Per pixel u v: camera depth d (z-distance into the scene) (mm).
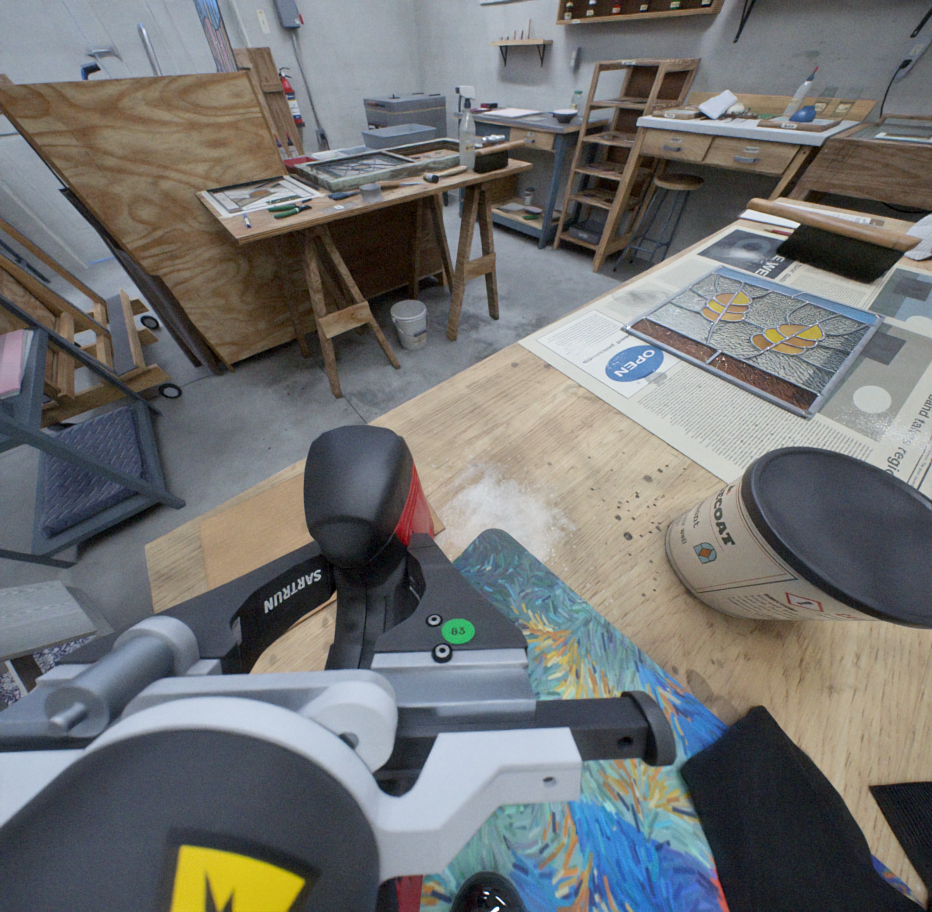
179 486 1342
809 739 208
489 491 330
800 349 455
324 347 1429
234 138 1224
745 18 1620
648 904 169
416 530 162
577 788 55
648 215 2419
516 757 54
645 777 198
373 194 1081
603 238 2389
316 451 118
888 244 539
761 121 1470
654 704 63
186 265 1379
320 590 126
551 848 182
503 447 366
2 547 1192
